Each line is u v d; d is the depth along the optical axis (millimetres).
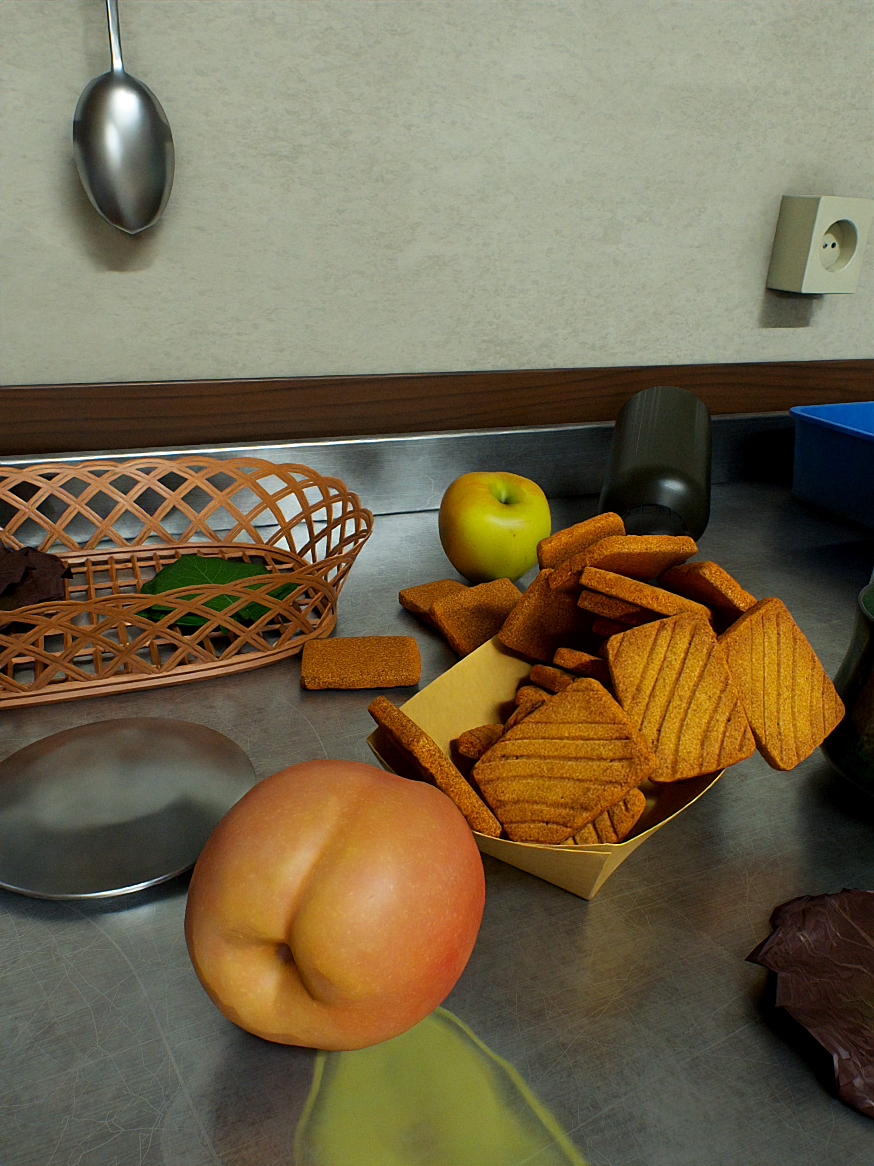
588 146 645
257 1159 220
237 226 574
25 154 515
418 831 228
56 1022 253
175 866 303
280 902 216
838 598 559
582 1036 257
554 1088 241
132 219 515
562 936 291
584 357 713
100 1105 231
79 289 553
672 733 320
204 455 592
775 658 344
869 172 751
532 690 369
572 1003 267
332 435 651
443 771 290
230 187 564
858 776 347
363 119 579
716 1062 251
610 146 652
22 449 572
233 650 431
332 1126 228
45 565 507
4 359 552
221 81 539
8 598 467
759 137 697
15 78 499
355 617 502
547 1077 244
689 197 694
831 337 806
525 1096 238
